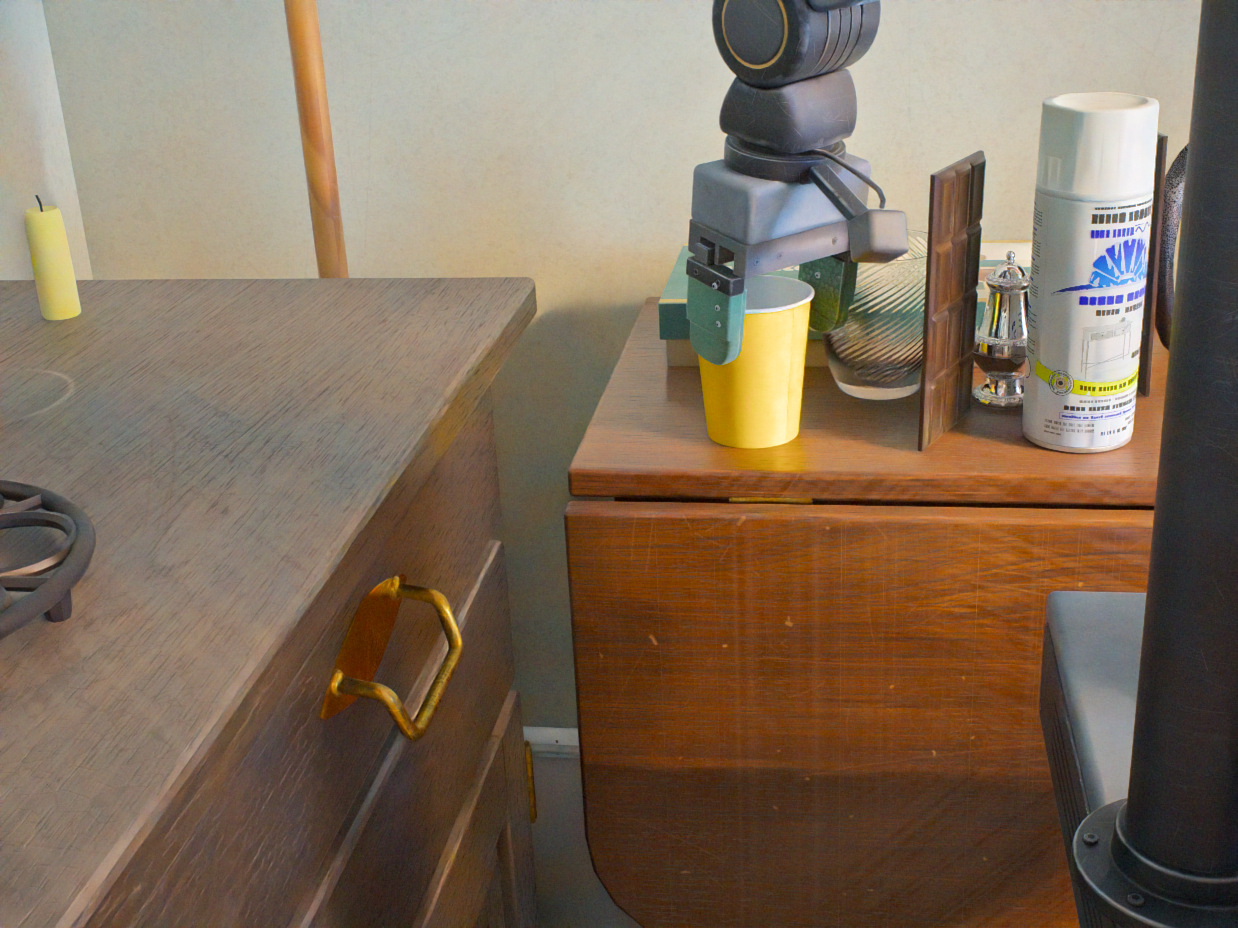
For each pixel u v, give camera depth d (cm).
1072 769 70.5
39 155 130.8
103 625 52.4
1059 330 91.5
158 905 48.3
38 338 83.4
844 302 96.0
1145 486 90.6
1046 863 99.2
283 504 61.1
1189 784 55.9
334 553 57.0
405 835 74.5
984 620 93.2
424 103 129.3
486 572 90.3
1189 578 53.2
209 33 129.8
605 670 98.5
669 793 101.4
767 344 94.0
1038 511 91.3
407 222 133.6
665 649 97.3
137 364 78.4
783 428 97.2
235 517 60.2
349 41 128.3
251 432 68.7
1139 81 120.3
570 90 127.1
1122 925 57.5
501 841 97.3
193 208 136.0
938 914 102.0
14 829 41.8
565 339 135.6
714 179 88.6
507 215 132.0
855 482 93.2
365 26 127.6
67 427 70.4
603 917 157.3
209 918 52.1
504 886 98.6
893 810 99.4
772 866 102.5
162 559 57.0
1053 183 89.0
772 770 99.6
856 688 96.3
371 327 82.3
